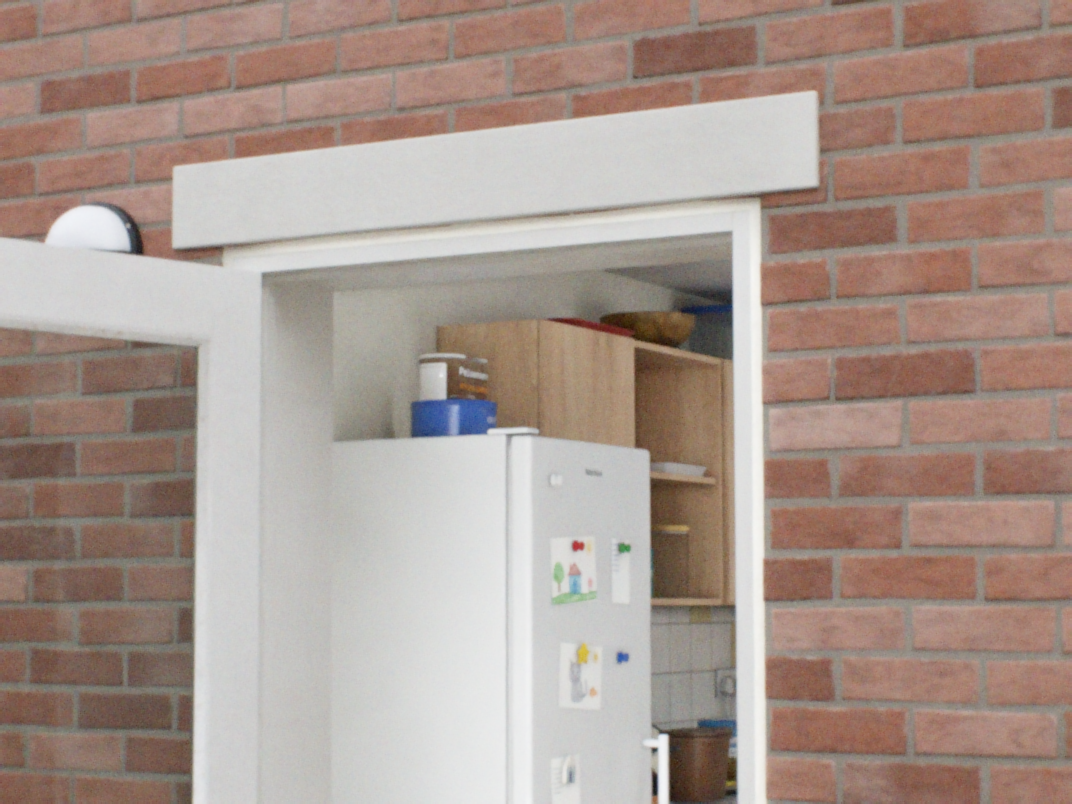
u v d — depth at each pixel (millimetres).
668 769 6015
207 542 3872
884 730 3378
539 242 3742
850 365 3447
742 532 3525
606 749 5320
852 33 3489
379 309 5745
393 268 3931
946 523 3355
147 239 4130
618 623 5401
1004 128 3359
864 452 3429
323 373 4220
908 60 3440
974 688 3317
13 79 4322
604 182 3666
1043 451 3293
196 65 4106
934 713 3341
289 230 3963
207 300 3901
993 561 3315
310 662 4143
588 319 6710
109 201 4182
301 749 4106
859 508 3425
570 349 5929
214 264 4055
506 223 3776
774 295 3517
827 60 3508
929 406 3383
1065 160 3311
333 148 3933
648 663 5526
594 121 3684
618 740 5374
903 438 3401
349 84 3939
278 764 4044
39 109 4285
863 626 3408
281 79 4011
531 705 5029
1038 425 3301
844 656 3420
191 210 4072
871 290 3441
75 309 3704
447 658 5135
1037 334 3312
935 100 3414
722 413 6769
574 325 6002
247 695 3910
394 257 3879
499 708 5059
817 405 3472
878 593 3400
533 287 6433
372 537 5258
